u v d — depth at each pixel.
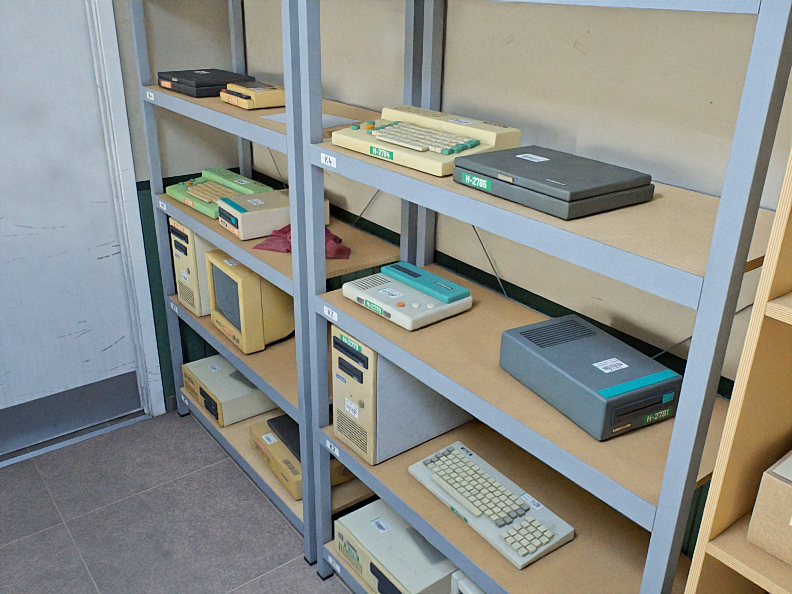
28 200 2.491
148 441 2.841
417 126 1.606
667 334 1.491
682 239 1.097
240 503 2.518
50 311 2.663
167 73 2.391
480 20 1.701
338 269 1.982
